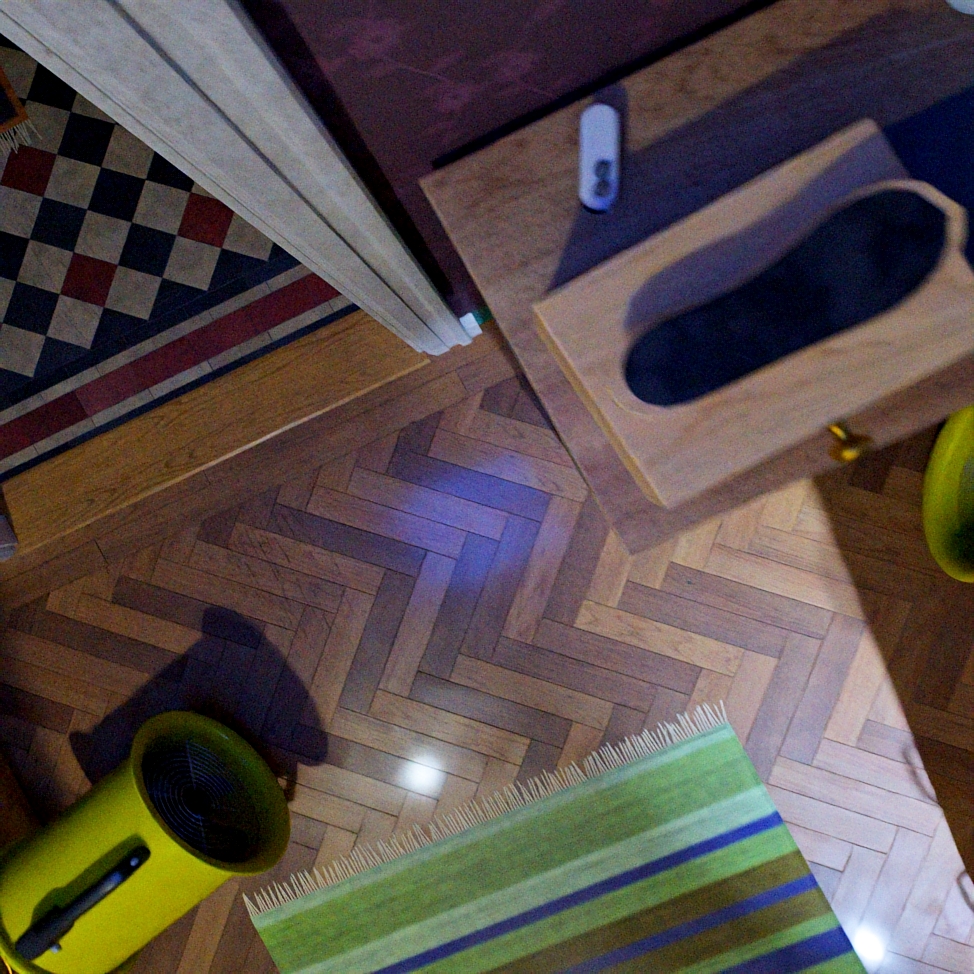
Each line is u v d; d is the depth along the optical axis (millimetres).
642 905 1647
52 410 1728
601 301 616
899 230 549
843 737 1606
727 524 1612
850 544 1593
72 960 1365
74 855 1358
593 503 1634
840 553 1595
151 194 1694
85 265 1711
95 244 1708
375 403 1667
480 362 1645
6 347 1732
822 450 721
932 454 1515
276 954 1718
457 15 553
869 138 596
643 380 567
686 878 1637
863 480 1587
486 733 1669
